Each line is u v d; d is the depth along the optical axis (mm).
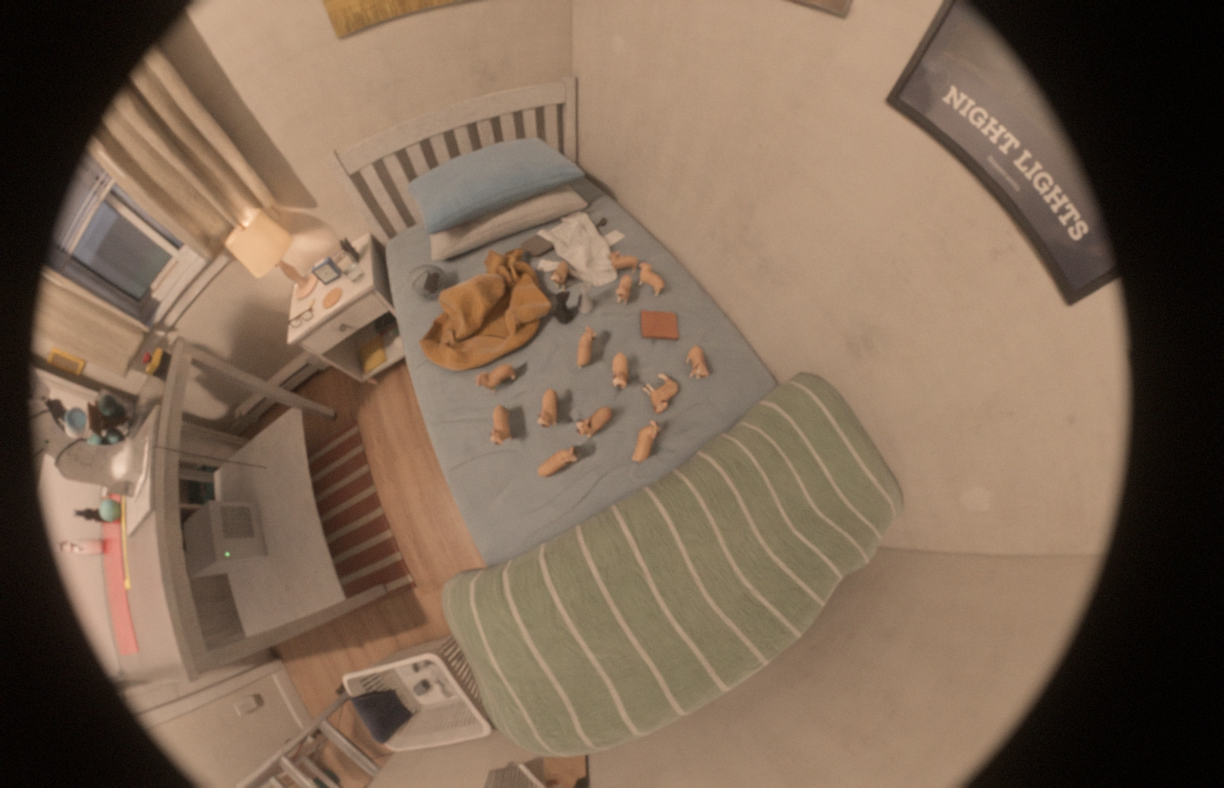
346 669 728
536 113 820
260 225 464
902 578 354
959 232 163
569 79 688
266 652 621
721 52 308
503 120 763
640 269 836
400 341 1161
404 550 995
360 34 274
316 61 266
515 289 738
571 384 697
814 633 434
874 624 319
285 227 627
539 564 452
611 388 695
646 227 968
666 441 650
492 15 398
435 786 294
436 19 344
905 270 286
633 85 559
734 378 710
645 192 852
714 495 479
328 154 518
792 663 395
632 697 313
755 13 188
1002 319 140
